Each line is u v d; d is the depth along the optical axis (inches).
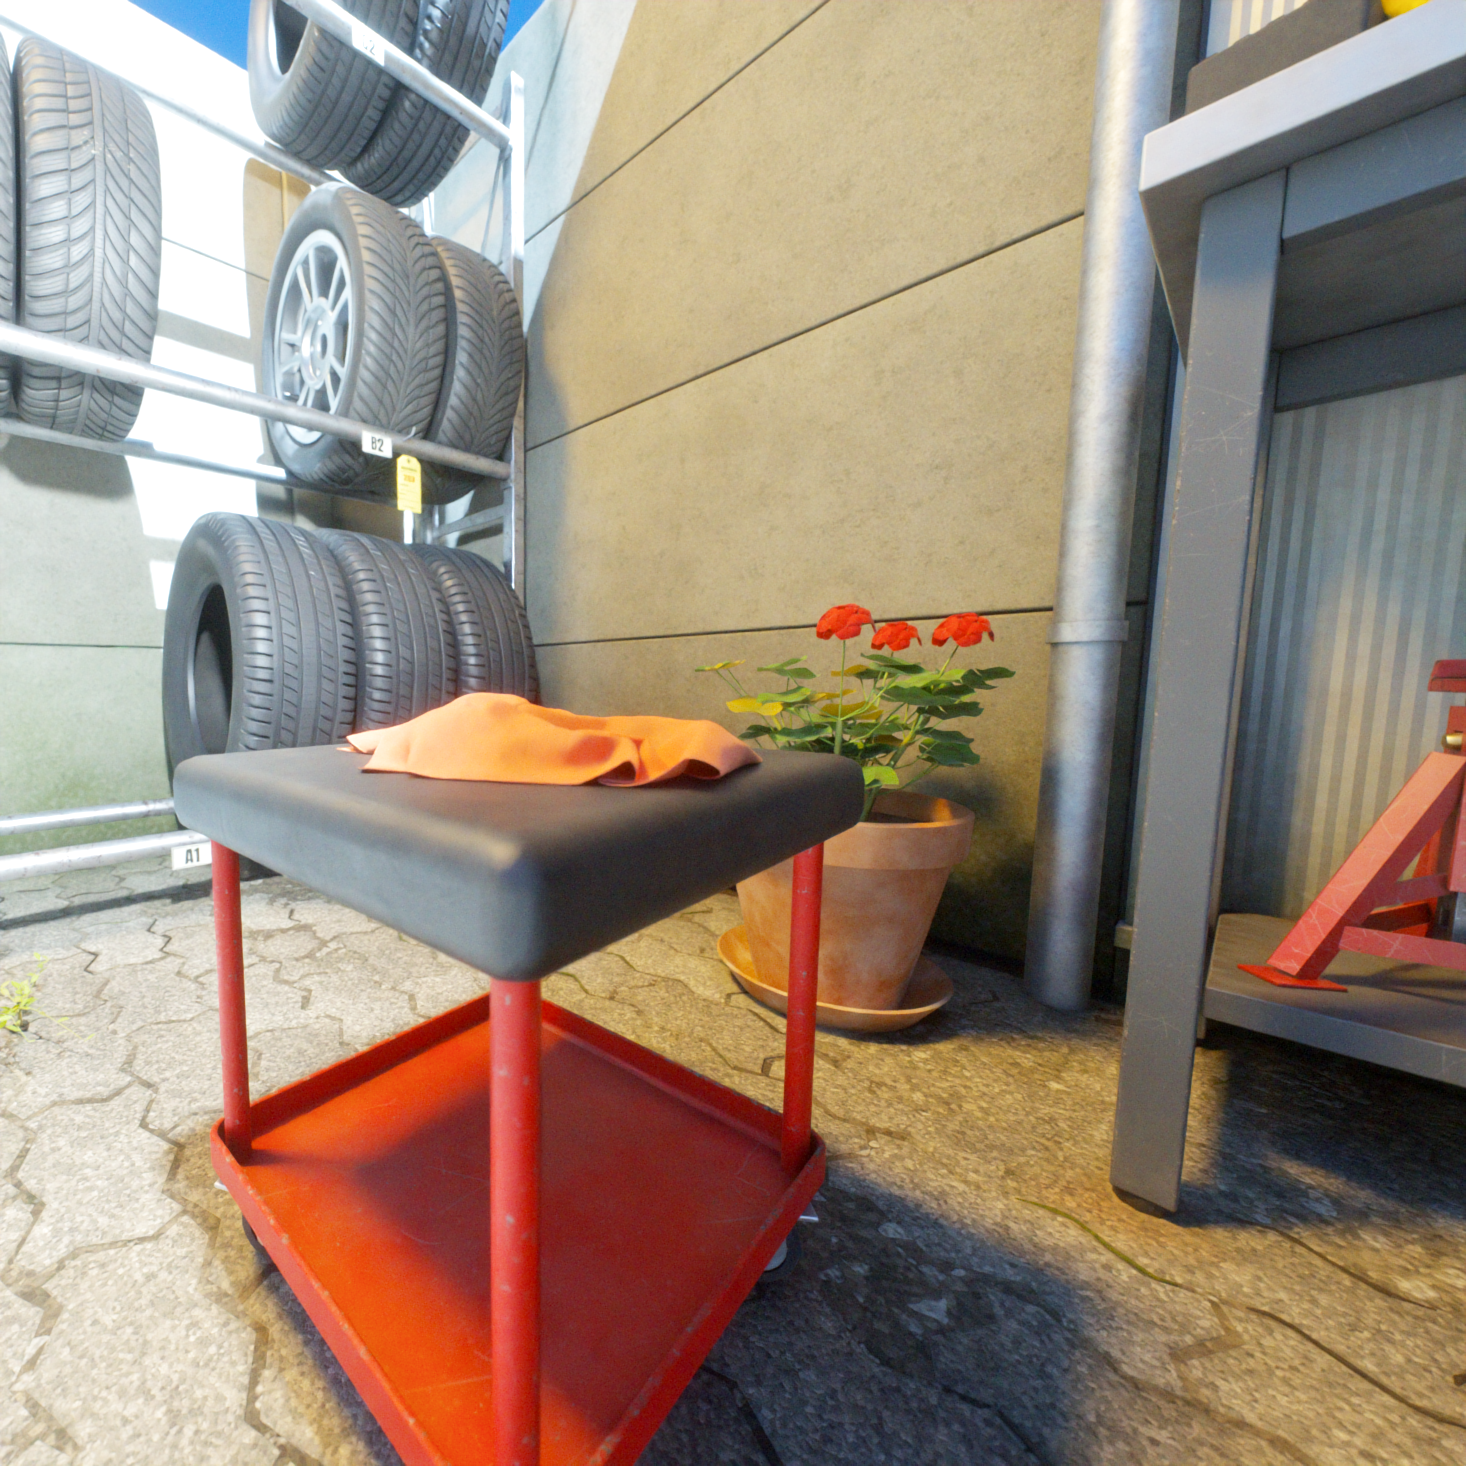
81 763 64.87
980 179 37.64
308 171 64.73
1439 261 21.40
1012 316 36.91
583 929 8.74
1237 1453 14.45
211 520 50.41
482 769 13.86
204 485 70.37
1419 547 26.46
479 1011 26.71
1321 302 23.70
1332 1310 17.66
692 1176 18.28
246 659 44.63
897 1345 16.90
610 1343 13.69
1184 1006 19.82
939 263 39.45
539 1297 10.05
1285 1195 21.62
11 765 61.23
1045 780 34.06
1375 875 21.95
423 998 35.42
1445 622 26.09
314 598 47.84
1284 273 21.98
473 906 8.41
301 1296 14.51
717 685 53.15
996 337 37.54
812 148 44.71
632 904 9.54
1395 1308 17.70
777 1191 17.73
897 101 40.61
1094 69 33.67
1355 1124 25.01
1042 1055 29.72
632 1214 17.00
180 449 59.16
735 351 50.05
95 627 64.80
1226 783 28.91
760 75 47.17
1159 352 32.52
